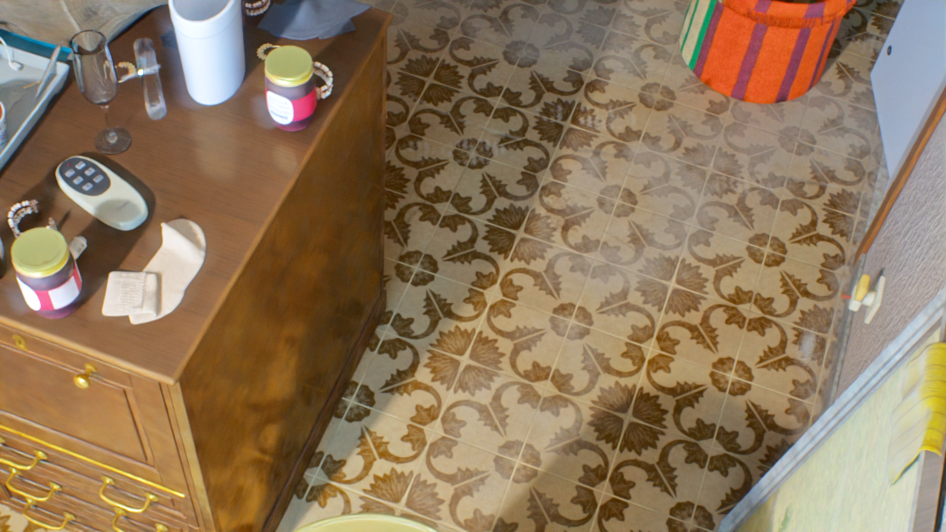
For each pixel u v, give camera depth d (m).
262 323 2.056
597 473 2.721
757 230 3.154
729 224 3.159
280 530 2.586
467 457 2.718
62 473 2.226
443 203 3.124
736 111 3.391
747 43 3.265
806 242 3.144
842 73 3.511
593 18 3.560
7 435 2.187
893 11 3.681
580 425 2.787
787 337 2.971
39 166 1.926
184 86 2.046
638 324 2.958
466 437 2.747
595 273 3.035
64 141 1.958
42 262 1.670
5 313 1.768
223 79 1.995
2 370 1.956
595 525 2.649
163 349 1.754
